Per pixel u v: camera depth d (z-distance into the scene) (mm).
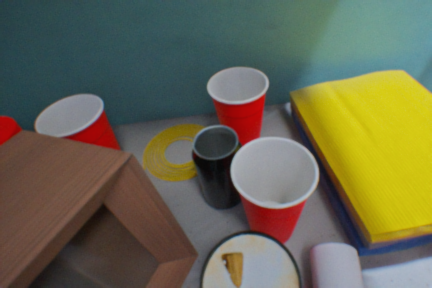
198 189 412
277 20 424
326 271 274
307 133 420
